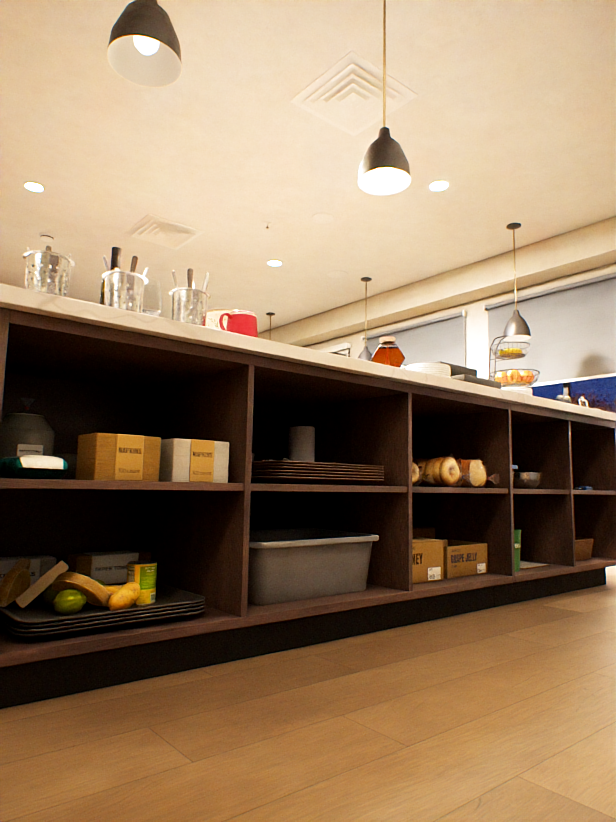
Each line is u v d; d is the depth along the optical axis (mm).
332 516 2242
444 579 2195
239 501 1564
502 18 2846
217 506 1648
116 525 1961
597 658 1639
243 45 3054
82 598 1375
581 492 2752
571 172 4213
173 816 823
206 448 1526
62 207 4910
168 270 6323
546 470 2774
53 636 1265
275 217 5016
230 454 1621
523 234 5255
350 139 3865
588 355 5211
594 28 2896
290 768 969
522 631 1932
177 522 1822
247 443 1567
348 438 2215
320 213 4916
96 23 2926
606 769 987
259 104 3526
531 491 2472
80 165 4249
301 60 3154
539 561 2758
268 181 4422
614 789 922
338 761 997
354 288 6783
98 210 4951
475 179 4335
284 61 3164
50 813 825
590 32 2922
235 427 1614
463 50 3059
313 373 1735
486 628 1964
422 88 3356
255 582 1660
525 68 3181
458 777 950
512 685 1400
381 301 6894
